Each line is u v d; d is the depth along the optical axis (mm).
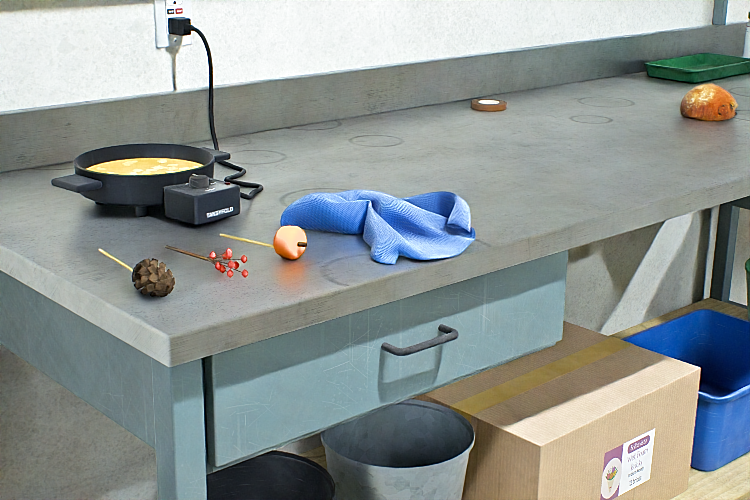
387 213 1469
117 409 1407
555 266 1598
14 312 1587
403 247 1387
